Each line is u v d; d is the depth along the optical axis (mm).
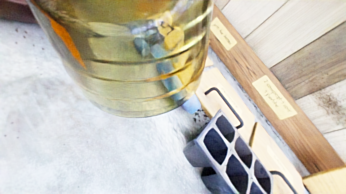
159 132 190
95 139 139
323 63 396
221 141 189
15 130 109
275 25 429
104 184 125
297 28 403
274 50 451
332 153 418
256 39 469
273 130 470
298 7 389
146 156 162
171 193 157
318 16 373
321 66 400
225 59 511
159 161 168
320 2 363
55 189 106
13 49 137
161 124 199
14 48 138
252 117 384
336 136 429
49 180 107
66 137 126
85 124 141
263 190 183
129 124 169
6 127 107
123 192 131
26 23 157
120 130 159
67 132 129
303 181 382
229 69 514
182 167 183
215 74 382
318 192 372
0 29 139
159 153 174
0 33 137
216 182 170
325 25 371
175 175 171
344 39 360
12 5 114
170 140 194
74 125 135
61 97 140
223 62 519
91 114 149
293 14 399
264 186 204
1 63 126
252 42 479
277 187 275
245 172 182
